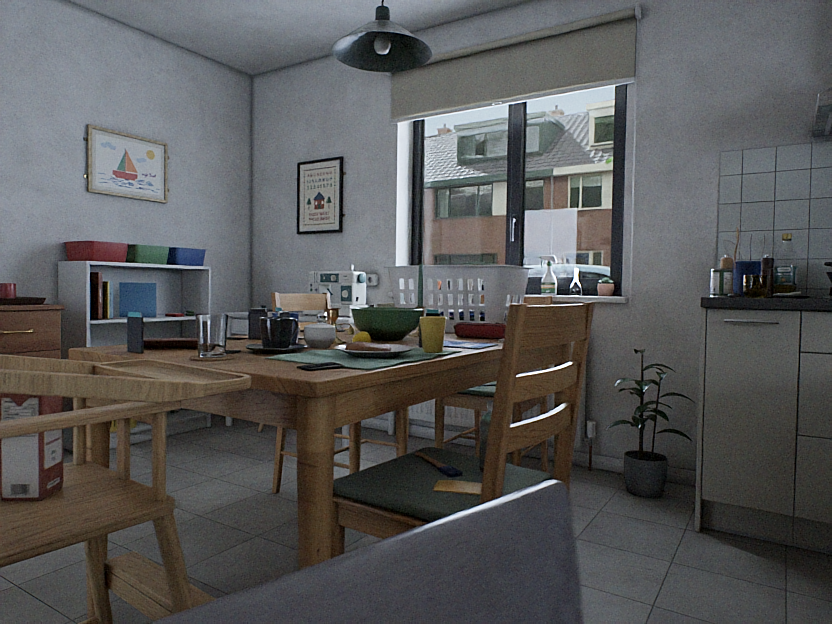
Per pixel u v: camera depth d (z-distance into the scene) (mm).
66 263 3196
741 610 1685
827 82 2467
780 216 2560
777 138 2568
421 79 3543
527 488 581
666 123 2814
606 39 2941
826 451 2009
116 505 952
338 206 3930
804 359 2039
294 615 359
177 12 3372
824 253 2476
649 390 2878
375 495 1262
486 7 3257
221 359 1348
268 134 4297
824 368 2008
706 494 2216
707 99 2715
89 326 3109
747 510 2199
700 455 2225
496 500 546
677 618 1639
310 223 4071
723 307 2147
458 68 3404
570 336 1233
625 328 2935
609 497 2597
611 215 3113
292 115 4162
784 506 2079
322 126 4009
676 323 2805
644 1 2858
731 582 1848
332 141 3963
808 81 2503
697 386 2760
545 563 504
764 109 2592
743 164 2634
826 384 2006
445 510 1176
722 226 2684
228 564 1918
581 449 3068
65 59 3254
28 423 807
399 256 3724
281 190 4235
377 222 3768
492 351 1702
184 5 3286
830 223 2463
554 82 3092
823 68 2473
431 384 1490
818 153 2481
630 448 2932
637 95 2884
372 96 3772
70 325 3185
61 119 3245
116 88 3504
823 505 2017
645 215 2873
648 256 2869
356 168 3854
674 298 2808
